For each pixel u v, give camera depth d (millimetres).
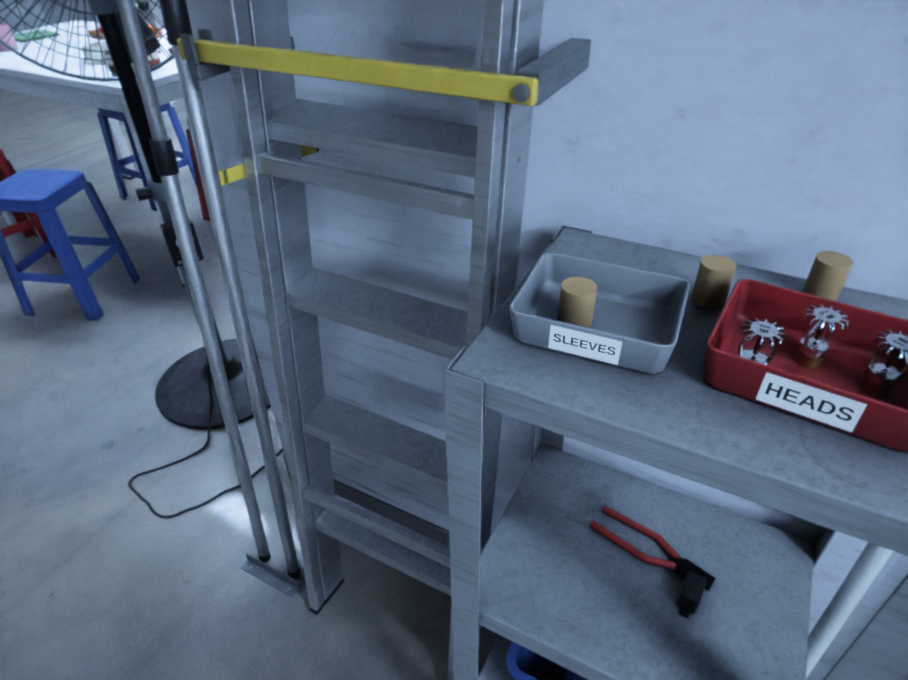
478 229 665
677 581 812
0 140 3758
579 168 739
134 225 2793
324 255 1044
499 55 569
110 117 2740
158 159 874
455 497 658
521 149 672
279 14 750
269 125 778
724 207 683
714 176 669
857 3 533
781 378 478
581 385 533
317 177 746
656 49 628
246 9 702
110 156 2897
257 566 1395
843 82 569
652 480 968
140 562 1412
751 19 576
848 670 518
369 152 724
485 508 962
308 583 1240
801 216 650
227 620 1298
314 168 742
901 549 432
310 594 1259
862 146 589
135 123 1405
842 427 471
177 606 1325
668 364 553
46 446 1710
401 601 1323
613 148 705
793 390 478
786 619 768
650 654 738
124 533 1476
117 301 2291
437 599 1325
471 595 763
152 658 1238
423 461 964
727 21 586
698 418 498
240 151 1002
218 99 961
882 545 437
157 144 863
